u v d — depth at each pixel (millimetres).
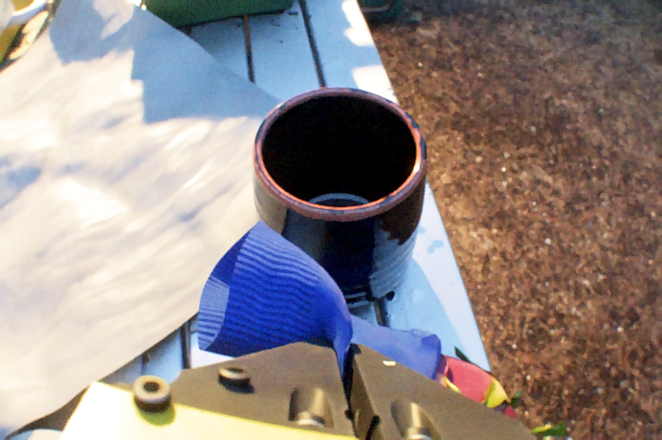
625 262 1104
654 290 1055
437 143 1324
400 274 251
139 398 67
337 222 194
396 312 264
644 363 950
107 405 66
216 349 133
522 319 1031
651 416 876
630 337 990
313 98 231
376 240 207
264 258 135
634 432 861
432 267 280
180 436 65
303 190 284
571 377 948
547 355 980
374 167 269
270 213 209
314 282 133
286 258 137
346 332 128
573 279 1083
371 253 212
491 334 1014
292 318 133
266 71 379
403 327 259
